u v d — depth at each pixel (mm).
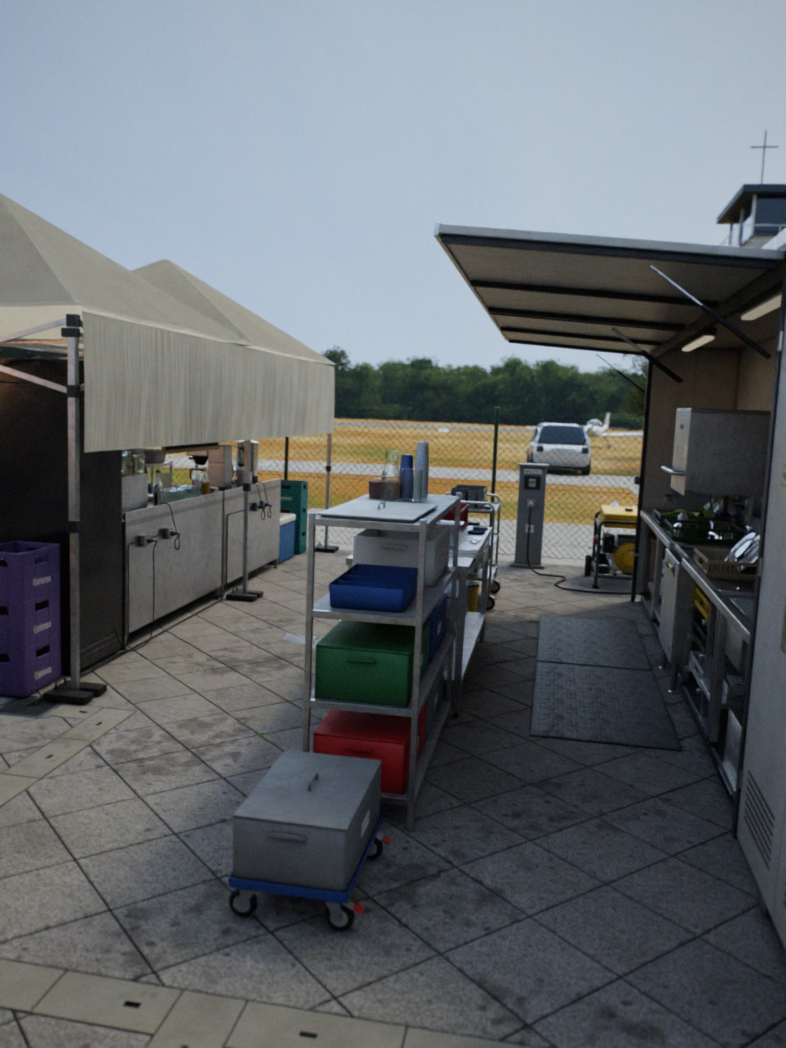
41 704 5017
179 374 6200
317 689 3705
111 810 3755
